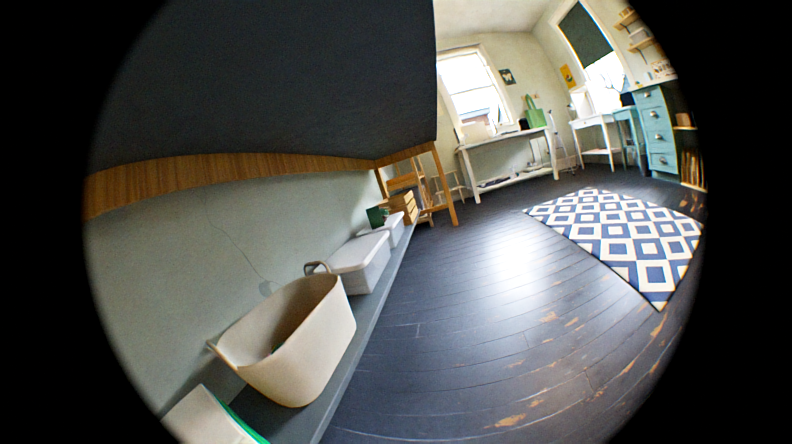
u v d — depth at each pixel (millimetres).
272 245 624
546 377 255
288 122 454
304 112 442
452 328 619
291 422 156
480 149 2681
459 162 2880
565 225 917
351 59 295
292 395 193
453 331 602
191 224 326
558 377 229
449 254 1261
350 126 696
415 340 621
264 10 98
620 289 298
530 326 458
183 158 263
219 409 80
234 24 90
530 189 2055
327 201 1072
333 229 1056
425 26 236
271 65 214
